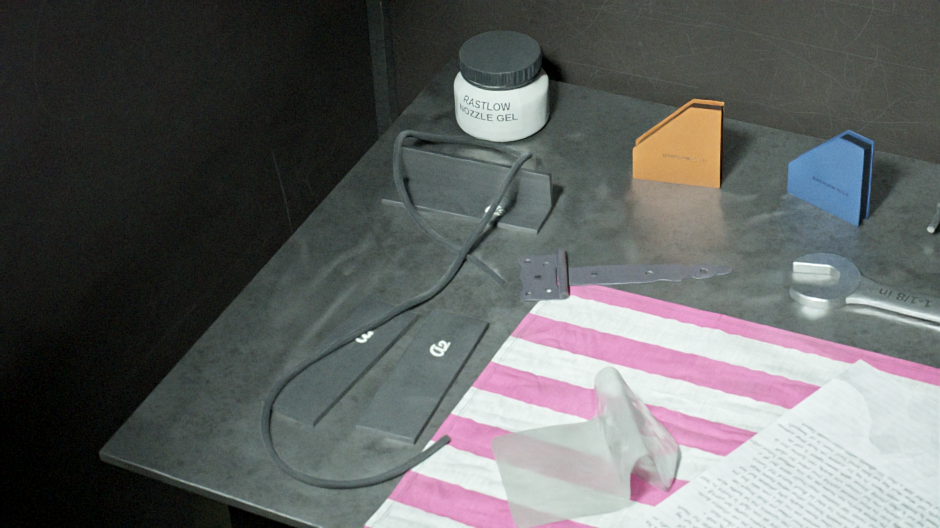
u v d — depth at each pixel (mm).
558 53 1904
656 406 1489
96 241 1556
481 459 1436
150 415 1472
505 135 1794
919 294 1598
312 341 1554
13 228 1442
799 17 1778
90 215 1541
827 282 1625
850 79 1791
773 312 1591
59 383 1538
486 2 1906
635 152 1739
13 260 1449
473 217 1694
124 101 1559
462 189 1728
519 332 1566
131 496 1677
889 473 1424
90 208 1539
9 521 1499
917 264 1646
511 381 1514
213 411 1478
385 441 1453
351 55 1935
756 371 1526
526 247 1665
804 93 1818
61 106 1475
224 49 1697
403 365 1521
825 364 1533
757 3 1788
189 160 1675
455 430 1464
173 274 1683
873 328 1573
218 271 1759
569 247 1666
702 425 1471
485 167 1707
